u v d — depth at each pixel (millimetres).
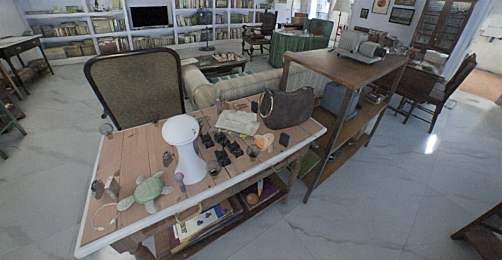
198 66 2197
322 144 894
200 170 475
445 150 1513
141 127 644
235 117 725
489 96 2845
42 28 2602
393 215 975
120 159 494
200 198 425
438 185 1160
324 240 860
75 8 2894
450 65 3033
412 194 1103
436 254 767
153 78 869
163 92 967
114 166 468
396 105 2354
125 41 3540
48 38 2689
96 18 3054
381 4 3960
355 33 921
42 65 2339
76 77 2507
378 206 1036
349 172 1307
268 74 1039
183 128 391
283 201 1052
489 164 1334
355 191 1148
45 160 1127
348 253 797
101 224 326
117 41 3456
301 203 1071
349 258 776
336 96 1085
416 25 3423
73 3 2914
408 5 3453
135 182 433
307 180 1084
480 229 750
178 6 3929
